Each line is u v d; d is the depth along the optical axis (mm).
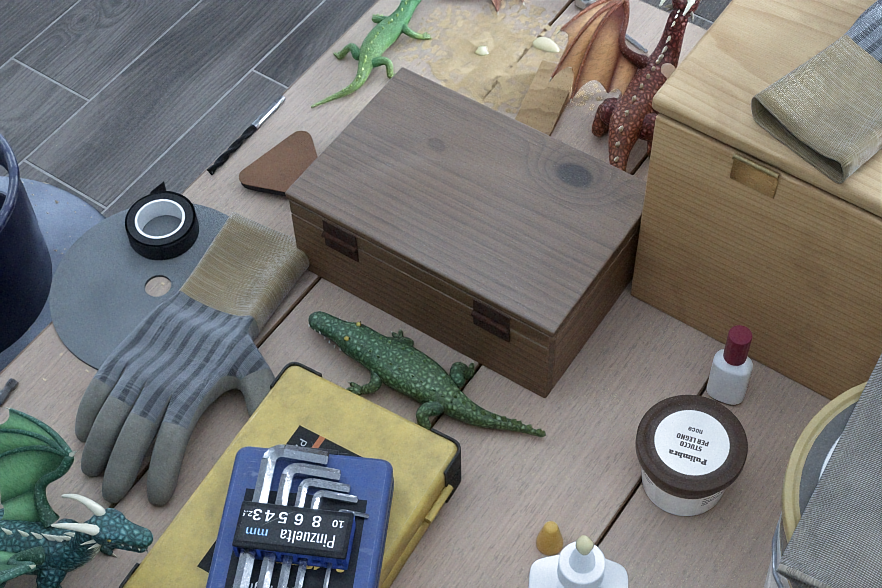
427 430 1067
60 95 2318
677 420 1055
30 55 2372
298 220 1159
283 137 1299
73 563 1002
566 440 1113
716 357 1097
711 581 1042
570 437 1114
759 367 1148
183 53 2367
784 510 869
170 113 2290
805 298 1059
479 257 1098
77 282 1206
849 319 1046
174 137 2260
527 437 1115
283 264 1184
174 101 2305
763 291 1082
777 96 976
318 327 1150
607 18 1234
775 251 1042
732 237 1059
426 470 1047
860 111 971
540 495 1086
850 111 972
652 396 1134
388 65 1329
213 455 1111
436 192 1136
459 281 1085
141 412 1081
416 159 1156
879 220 959
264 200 1257
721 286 1109
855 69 990
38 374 1157
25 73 2349
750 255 1062
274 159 1267
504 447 1110
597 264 1092
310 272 1211
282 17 2411
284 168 1261
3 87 2332
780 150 976
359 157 1158
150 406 1083
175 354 1122
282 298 1182
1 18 2425
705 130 999
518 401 1134
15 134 2271
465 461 1104
